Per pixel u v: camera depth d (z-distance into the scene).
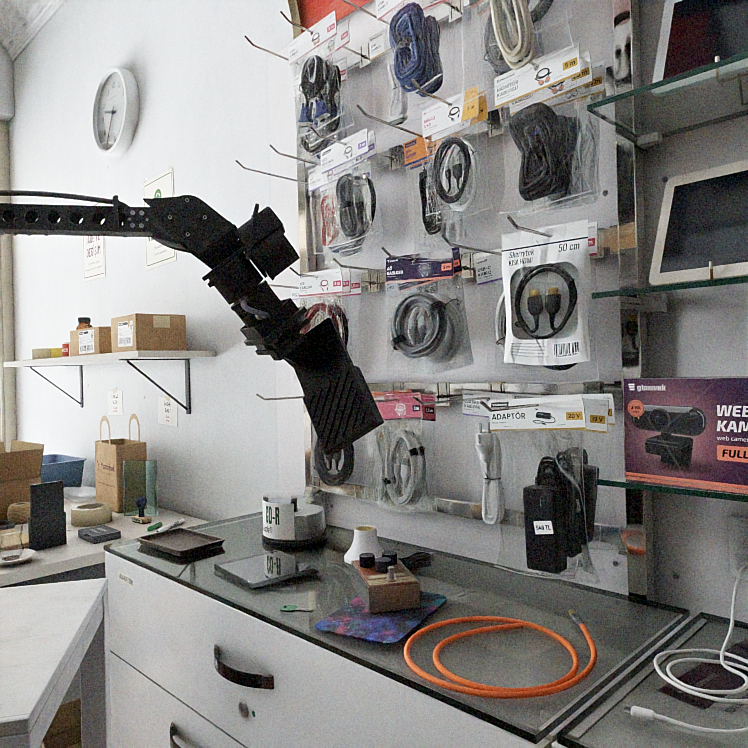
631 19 0.929
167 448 2.064
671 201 0.858
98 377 2.449
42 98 2.829
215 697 1.000
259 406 1.695
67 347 2.234
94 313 2.466
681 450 0.779
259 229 0.799
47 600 0.951
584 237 0.831
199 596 1.030
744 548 0.812
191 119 1.919
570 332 0.853
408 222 1.281
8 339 3.159
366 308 1.371
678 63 0.807
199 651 1.033
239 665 0.950
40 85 2.844
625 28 0.935
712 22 0.799
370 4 1.347
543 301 0.883
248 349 1.727
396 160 1.270
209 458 1.880
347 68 1.370
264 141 1.658
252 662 0.925
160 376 2.090
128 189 2.234
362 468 1.389
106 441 2.177
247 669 0.935
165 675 1.117
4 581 1.417
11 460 1.917
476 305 1.167
